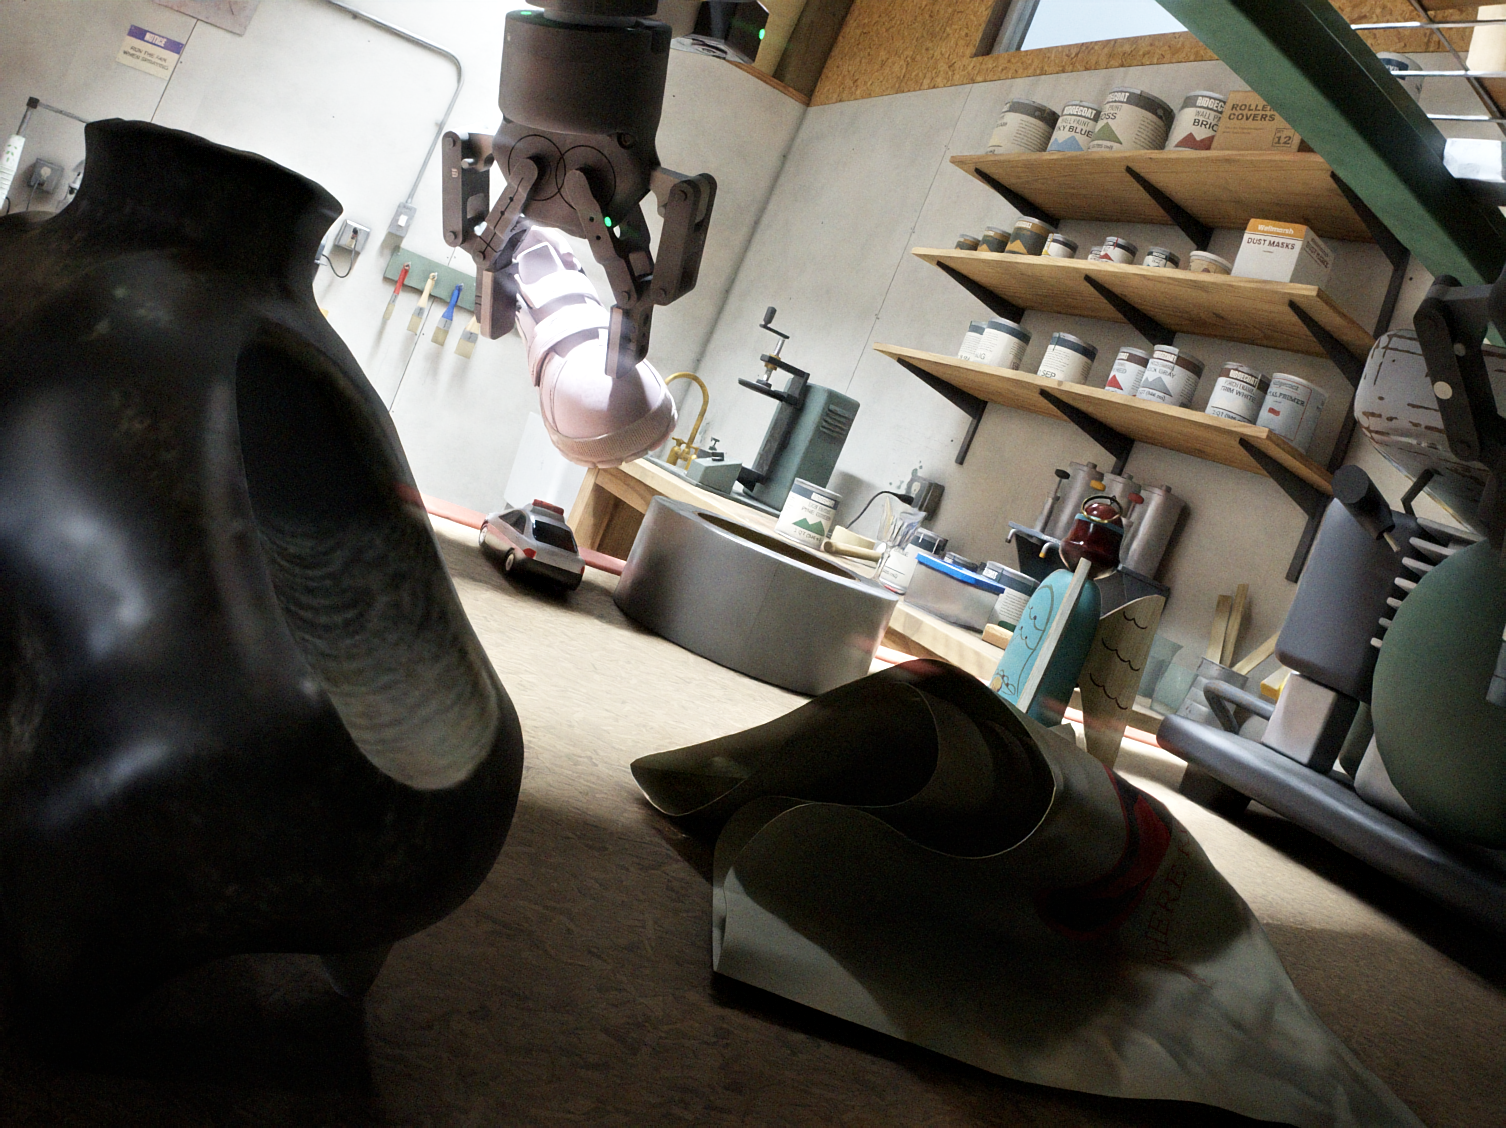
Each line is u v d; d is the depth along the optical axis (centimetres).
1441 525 55.0
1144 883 29.0
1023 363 291.9
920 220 352.9
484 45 385.5
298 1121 10.9
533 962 16.7
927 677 23.6
